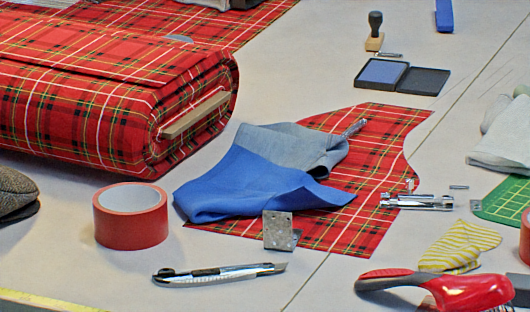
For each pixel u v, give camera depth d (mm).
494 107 2402
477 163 2279
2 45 2352
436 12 2844
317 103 2511
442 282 1845
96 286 1955
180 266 2003
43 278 1975
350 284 1957
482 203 2162
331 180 2237
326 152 2257
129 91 2195
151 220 2035
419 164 2291
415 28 2842
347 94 2546
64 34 2391
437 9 2846
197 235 2083
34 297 1929
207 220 2104
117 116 2173
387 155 2317
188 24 2863
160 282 1952
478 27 2846
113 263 2011
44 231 2096
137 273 1986
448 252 1985
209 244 2059
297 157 2257
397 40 2784
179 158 2275
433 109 2485
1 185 2073
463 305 1798
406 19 2888
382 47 2751
